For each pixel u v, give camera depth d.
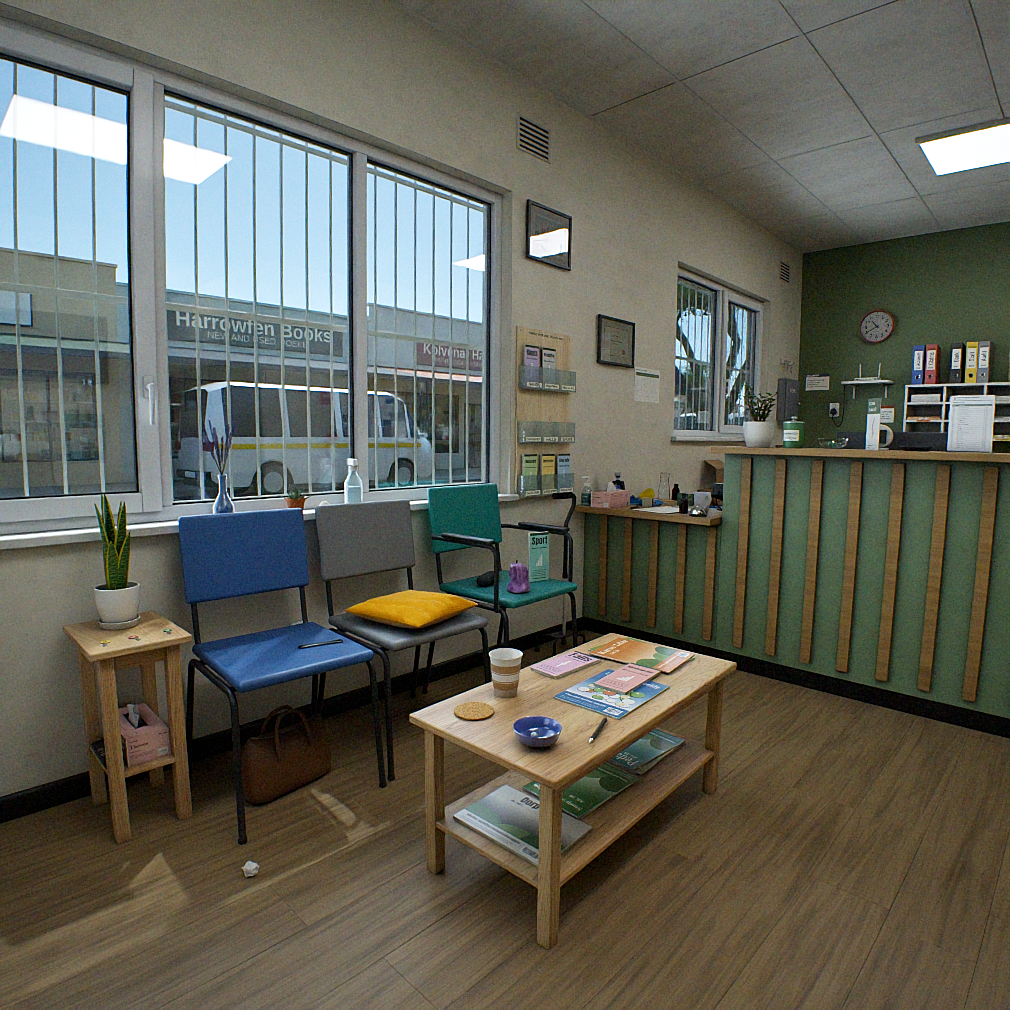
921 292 5.113
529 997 1.213
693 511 3.046
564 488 3.373
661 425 4.148
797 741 2.299
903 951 1.302
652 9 2.452
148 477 1.994
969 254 4.848
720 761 2.161
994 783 1.967
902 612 2.511
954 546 2.366
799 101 3.117
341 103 2.315
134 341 1.947
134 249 1.903
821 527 2.715
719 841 1.717
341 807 1.872
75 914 1.385
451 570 2.917
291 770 1.935
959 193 4.183
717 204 4.488
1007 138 3.290
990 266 4.756
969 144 3.397
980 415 2.257
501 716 1.547
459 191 2.876
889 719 2.468
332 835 1.734
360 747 2.249
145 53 1.830
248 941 1.339
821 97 3.066
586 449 3.581
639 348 3.890
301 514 2.227
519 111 2.987
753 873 1.580
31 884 1.472
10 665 1.719
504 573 2.863
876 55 2.681
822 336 5.702
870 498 2.569
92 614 1.867
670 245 4.063
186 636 1.726
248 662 1.806
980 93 2.919
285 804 1.879
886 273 5.286
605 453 3.717
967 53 2.607
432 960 1.305
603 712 1.561
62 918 1.369
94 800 1.822
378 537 2.464
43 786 1.789
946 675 2.410
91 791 1.839
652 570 3.310
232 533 2.059
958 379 4.736
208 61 1.959
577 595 3.632
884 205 4.491
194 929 1.365
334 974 1.260
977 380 4.648
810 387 5.812
